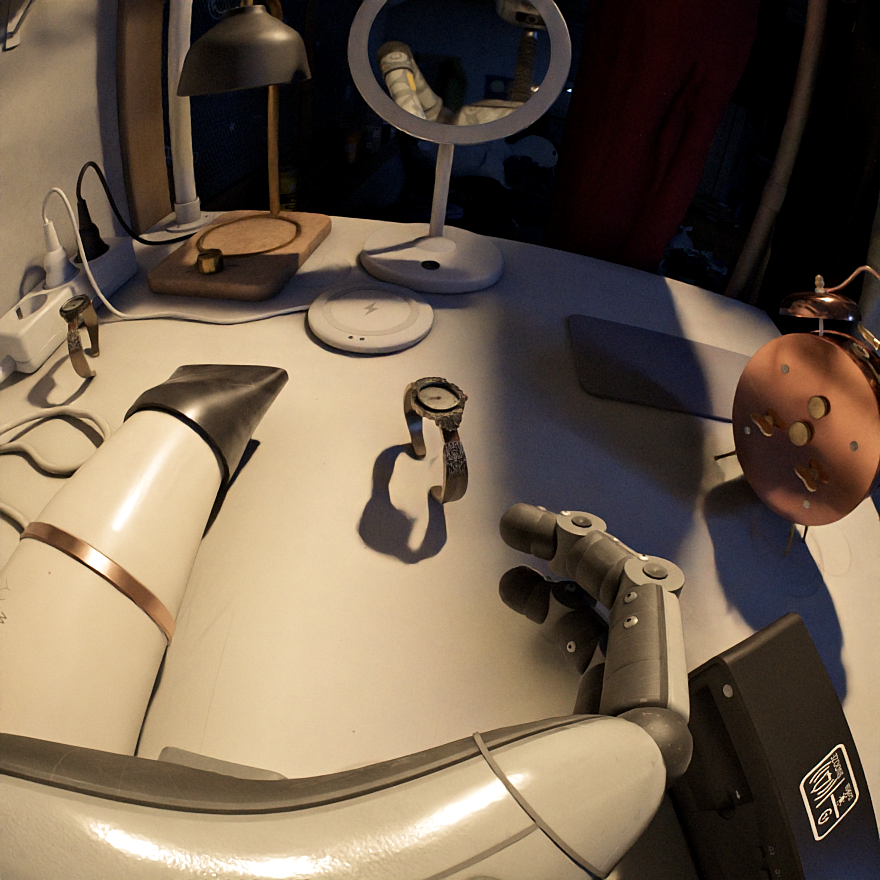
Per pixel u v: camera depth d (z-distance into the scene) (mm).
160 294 365
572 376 336
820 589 222
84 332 321
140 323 333
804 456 211
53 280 295
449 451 213
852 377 174
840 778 86
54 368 287
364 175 1426
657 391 330
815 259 448
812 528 257
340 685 176
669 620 74
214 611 190
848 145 311
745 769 108
